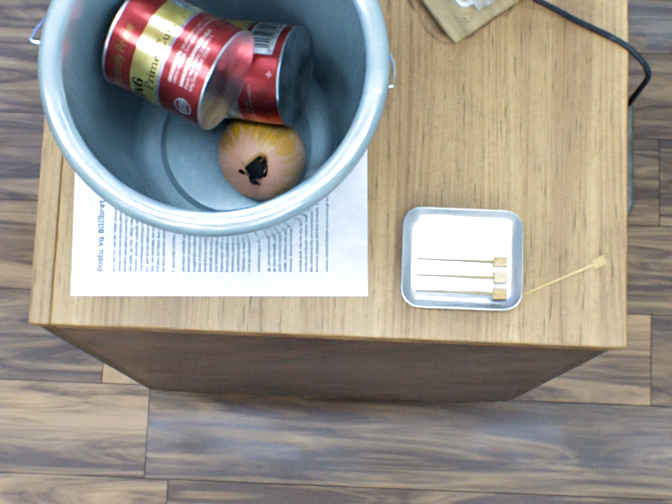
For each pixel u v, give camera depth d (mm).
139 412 2188
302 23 1244
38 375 2197
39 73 1071
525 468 2177
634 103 2283
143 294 1312
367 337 1309
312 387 1966
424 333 1308
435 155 1338
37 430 2182
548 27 1362
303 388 1992
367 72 1074
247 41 1158
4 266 2227
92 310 1309
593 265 1318
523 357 1432
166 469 2173
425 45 1358
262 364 1636
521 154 1339
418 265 1317
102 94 1203
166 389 2159
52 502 2162
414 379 1759
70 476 2169
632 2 2314
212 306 1311
